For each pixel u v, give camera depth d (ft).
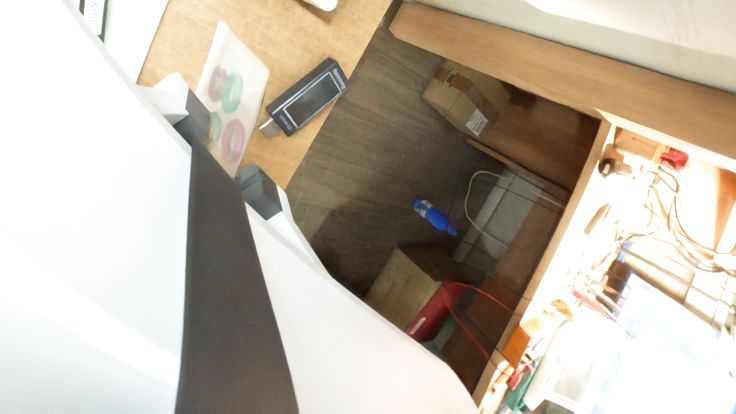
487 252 5.733
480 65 3.235
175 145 0.173
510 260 4.967
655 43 1.870
